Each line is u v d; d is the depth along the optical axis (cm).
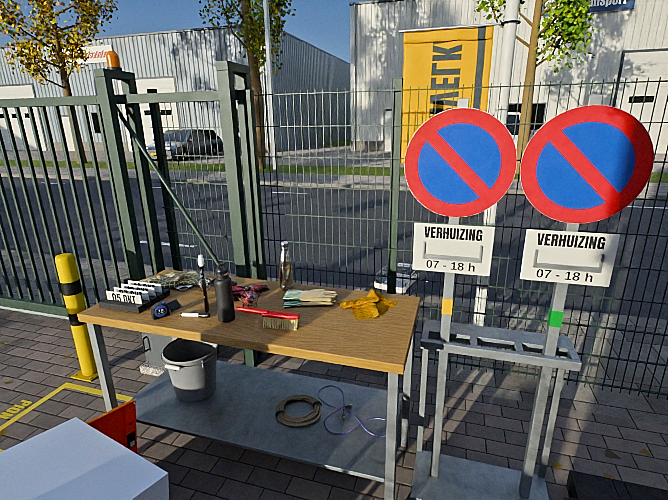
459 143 144.2
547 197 141.5
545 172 139.1
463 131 142.5
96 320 180.2
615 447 216.0
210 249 287.0
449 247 157.4
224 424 192.0
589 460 208.0
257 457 212.6
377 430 187.0
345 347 152.7
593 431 227.2
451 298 164.1
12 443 224.2
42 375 284.8
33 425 237.5
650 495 177.3
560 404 249.0
